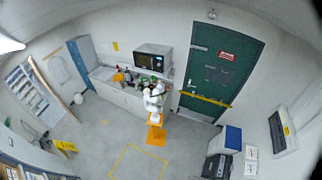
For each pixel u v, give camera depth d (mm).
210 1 780
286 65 498
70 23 1816
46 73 1639
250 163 567
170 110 2461
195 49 1294
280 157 293
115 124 2232
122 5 1223
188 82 1713
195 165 1513
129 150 1796
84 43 1883
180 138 1967
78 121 2079
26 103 1608
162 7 1064
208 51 1221
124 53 1896
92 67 2329
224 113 1733
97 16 1524
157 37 1396
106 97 2539
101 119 2315
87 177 1252
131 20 1360
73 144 1682
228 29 885
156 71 1354
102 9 1380
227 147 1035
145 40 1514
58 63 1857
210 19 891
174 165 1559
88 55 2102
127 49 1795
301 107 240
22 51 883
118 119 2335
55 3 212
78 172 1281
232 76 1245
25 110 1130
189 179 1323
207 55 1264
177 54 1443
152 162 1622
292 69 406
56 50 1733
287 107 424
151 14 1186
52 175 678
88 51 2063
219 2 689
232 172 879
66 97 2376
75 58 2117
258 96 1010
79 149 1674
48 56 1571
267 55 761
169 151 1776
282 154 269
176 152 1751
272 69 758
